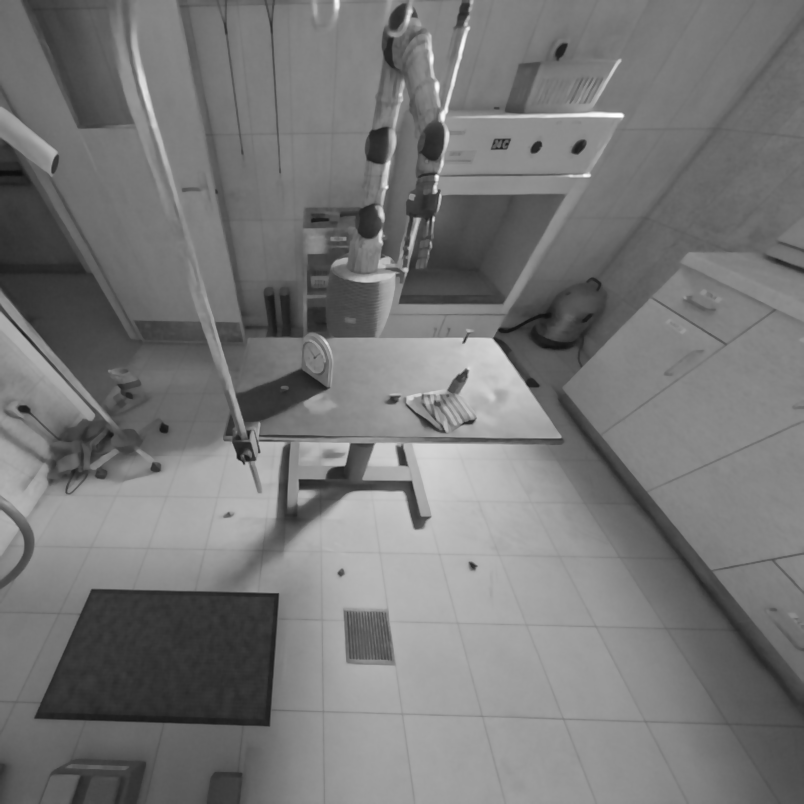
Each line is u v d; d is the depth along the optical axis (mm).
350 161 1707
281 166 1731
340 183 1789
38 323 2688
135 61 280
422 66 751
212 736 965
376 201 1145
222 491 1550
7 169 2664
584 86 1196
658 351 1367
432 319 1906
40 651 1116
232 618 1172
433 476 1596
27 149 689
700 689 1027
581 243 2023
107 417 1448
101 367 2253
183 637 1133
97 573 1294
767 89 1392
